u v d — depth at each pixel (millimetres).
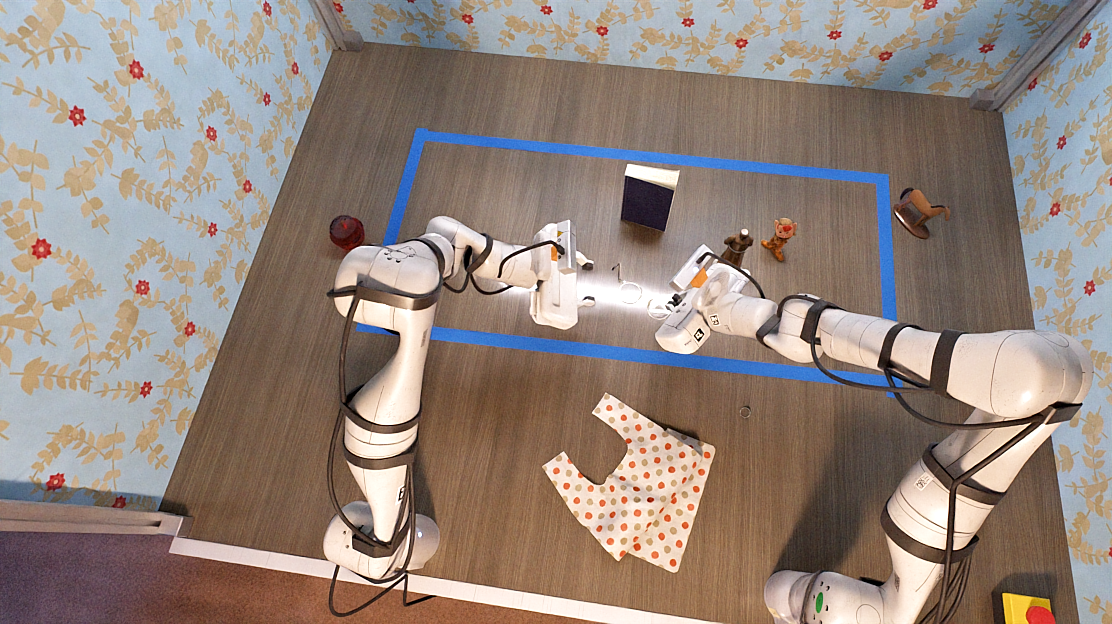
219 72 1186
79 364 955
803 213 1382
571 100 1519
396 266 646
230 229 1277
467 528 1142
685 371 1248
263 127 1346
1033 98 1365
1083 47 1227
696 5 1358
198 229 1182
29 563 1800
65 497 959
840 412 1209
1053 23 1270
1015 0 1239
